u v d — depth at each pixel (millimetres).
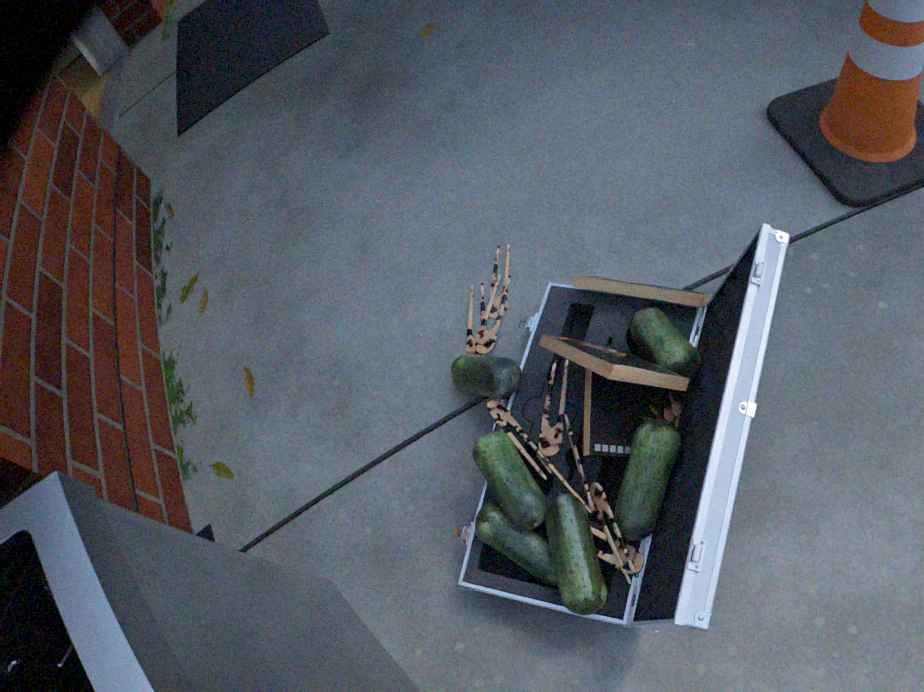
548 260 1034
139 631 378
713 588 655
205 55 1223
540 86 1135
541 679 883
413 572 914
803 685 886
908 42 839
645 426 820
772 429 970
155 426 908
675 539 775
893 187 1053
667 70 1144
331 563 914
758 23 1185
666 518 815
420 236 1049
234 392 980
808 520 939
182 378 988
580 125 1107
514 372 885
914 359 1000
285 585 734
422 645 890
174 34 1284
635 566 853
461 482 946
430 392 979
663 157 1087
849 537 934
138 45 1293
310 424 966
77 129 786
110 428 766
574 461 938
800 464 958
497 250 1036
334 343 1000
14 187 572
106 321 825
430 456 955
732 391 695
